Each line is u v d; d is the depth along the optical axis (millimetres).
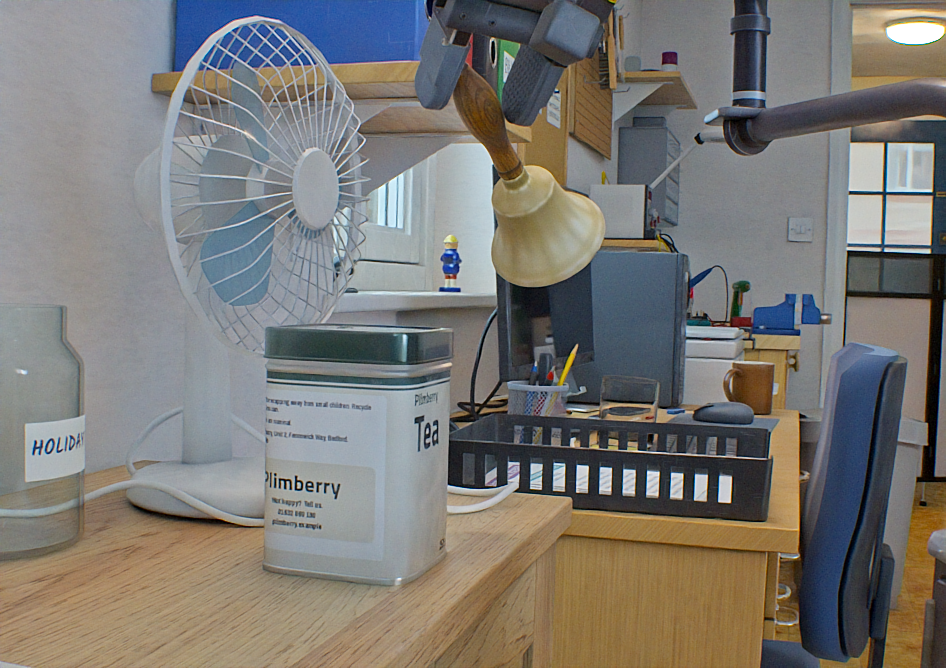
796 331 2853
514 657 763
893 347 5000
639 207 2955
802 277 3892
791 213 3895
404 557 614
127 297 1006
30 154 866
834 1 3805
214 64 1032
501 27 608
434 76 633
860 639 1294
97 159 952
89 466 960
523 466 1146
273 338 624
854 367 1243
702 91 3970
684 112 3993
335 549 617
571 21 526
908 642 3010
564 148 2755
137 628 518
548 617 865
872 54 5713
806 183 3875
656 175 3570
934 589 548
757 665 1085
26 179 863
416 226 2273
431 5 1021
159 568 629
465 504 845
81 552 657
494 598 662
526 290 1586
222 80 1000
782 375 2850
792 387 3917
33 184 872
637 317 2117
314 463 619
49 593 569
